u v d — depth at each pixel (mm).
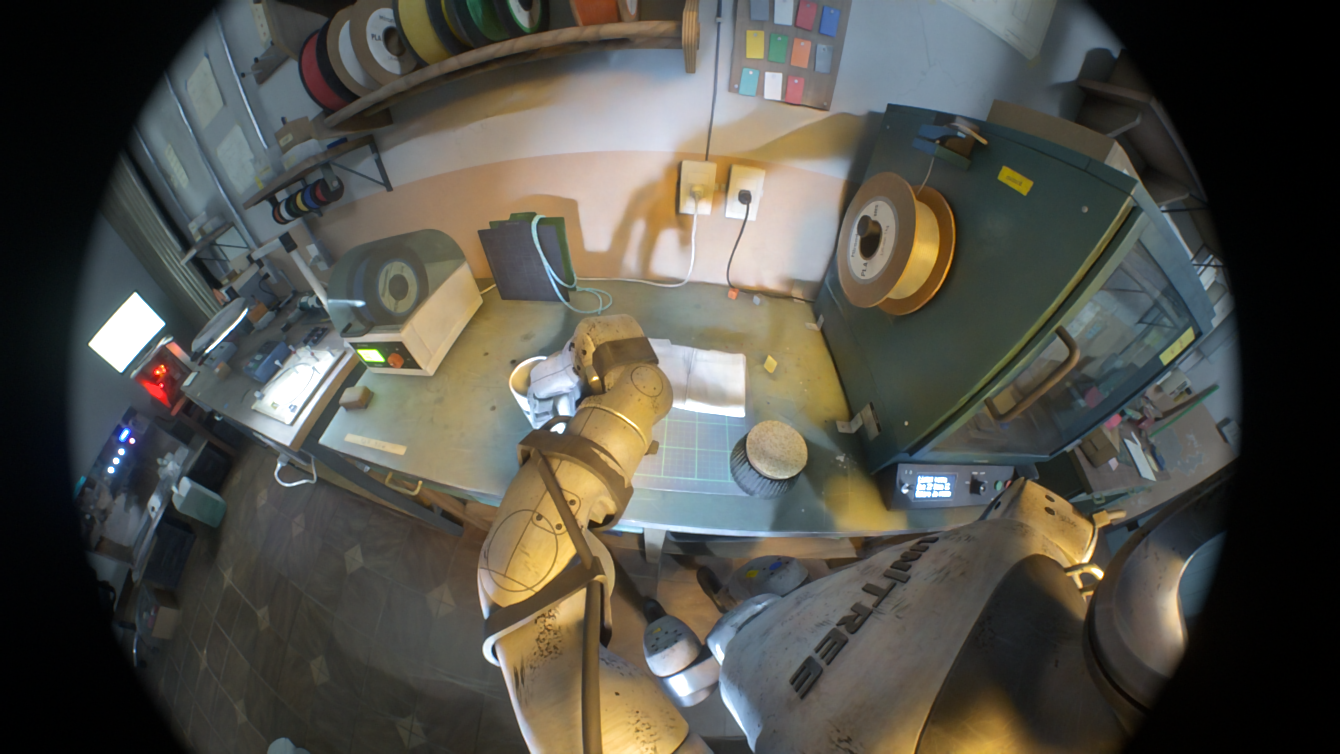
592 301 694
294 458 464
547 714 78
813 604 171
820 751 65
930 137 200
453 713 651
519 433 473
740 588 571
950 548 119
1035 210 130
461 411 497
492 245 559
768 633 195
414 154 492
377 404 502
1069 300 119
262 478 1087
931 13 171
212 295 689
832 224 573
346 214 596
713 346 602
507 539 135
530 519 141
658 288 730
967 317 239
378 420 478
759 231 625
